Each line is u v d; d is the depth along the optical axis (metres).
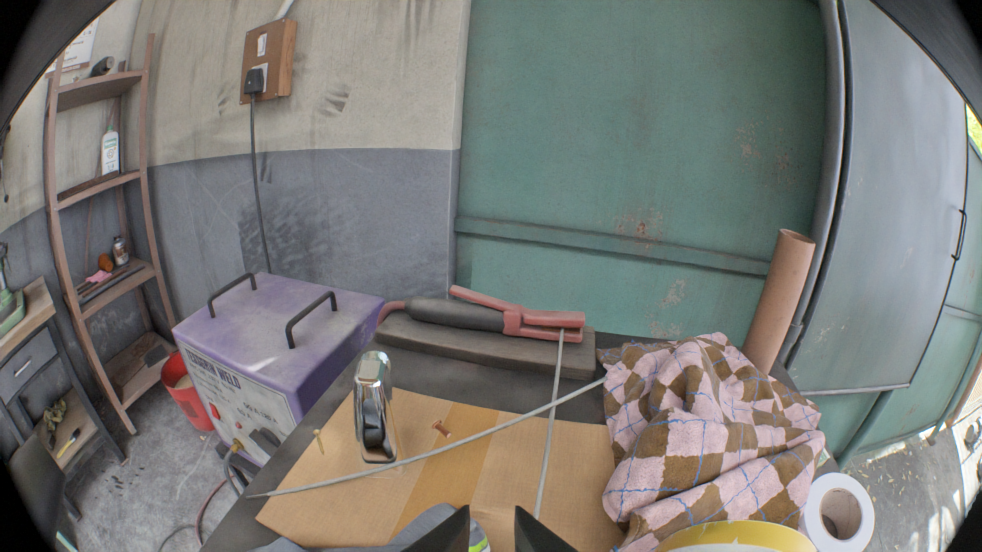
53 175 0.367
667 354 0.368
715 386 0.308
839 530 0.141
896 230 0.415
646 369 0.346
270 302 0.662
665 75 0.585
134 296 1.110
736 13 0.487
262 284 0.731
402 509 0.233
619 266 0.746
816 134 0.531
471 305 0.456
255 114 0.721
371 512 0.225
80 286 0.687
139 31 0.671
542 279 0.791
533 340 0.453
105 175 0.745
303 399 0.472
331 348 0.556
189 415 0.891
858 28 0.292
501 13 0.601
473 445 0.307
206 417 0.931
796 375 0.593
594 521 0.230
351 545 0.192
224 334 0.533
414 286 0.797
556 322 0.432
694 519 0.180
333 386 0.364
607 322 0.797
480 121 0.695
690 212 0.673
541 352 0.430
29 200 0.342
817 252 0.482
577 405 0.370
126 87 0.695
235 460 0.622
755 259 0.664
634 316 0.779
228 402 0.528
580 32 0.589
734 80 0.550
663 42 0.559
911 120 0.308
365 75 0.645
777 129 0.559
